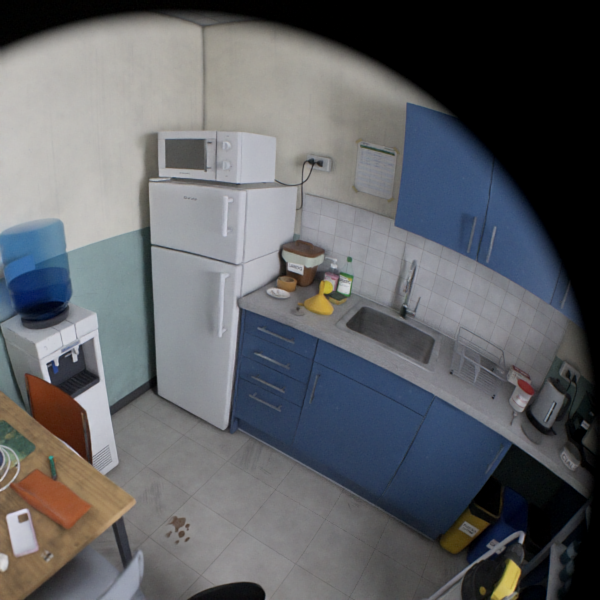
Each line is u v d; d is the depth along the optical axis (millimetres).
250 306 1701
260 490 2056
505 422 1102
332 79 1110
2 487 1153
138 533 1876
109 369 2288
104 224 1710
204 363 2119
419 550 1702
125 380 2455
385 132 1159
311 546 1789
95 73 1102
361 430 1687
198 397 2318
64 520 1049
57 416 1468
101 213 1657
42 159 1247
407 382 1383
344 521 1882
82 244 1680
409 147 950
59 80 1021
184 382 2329
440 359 1405
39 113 1082
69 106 1152
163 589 1655
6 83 874
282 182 1735
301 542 1809
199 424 2439
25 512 1083
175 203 1600
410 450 1533
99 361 1690
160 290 2019
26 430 1345
